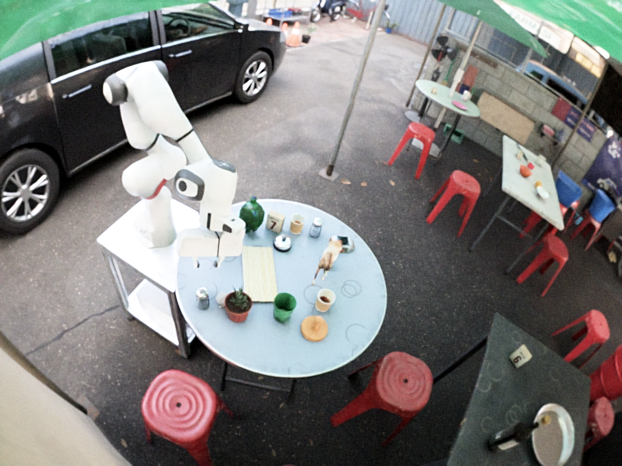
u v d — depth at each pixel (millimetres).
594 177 3569
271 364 1013
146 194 1096
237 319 1066
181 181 880
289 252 1338
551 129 3639
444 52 3661
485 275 2588
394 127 4066
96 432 1136
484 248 2827
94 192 2310
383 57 6596
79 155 2044
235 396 1596
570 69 6850
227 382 1638
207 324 1057
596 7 751
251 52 3144
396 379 1362
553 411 1017
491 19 2093
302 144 3295
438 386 1838
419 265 2502
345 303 1228
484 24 7715
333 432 1560
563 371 1170
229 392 1603
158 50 2176
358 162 3287
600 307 2672
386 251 2528
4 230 1674
